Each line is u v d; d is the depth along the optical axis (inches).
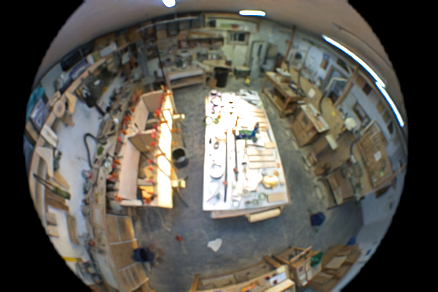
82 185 41.04
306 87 98.15
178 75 128.56
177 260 53.54
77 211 28.29
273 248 58.60
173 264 50.96
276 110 138.37
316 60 106.85
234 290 26.13
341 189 66.52
